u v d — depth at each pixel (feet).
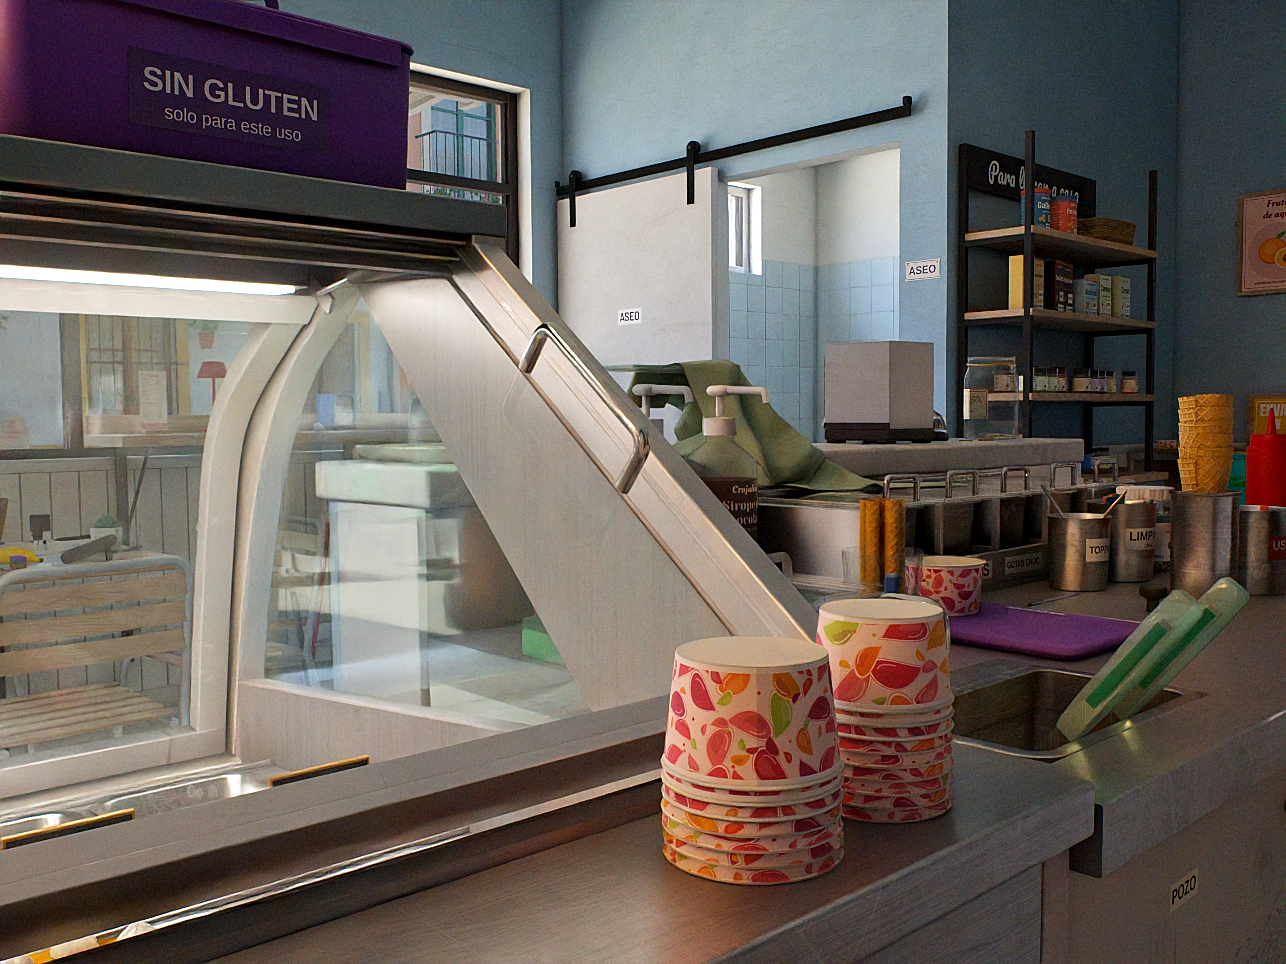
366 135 2.938
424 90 17.238
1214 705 2.654
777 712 1.547
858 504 3.937
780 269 22.179
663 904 1.489
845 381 5.736
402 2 16.414
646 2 16.936
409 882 1.535
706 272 16.054
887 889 1.558
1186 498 4.026
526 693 3.079
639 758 1.917
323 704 3.785
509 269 3.019
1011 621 3.528
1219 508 3.977
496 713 3.304
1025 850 1.811
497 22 17.534
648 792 1.871
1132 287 16.806
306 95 2.813
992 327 14.220
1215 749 2.326
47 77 2.401
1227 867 2.618
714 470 4.308
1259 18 16.746
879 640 1.771
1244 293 17.028
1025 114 14.570
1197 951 2.518
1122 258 15.166
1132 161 16.659
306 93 2.812
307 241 2.795
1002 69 14.159
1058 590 4.383
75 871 1.294
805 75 14.864
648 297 16.930
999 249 14.264
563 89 18.411
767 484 4.378
